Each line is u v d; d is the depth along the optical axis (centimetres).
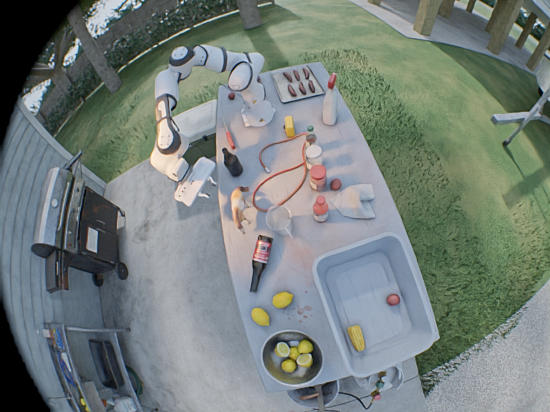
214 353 135.3
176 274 153.8
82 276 116.7
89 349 87.8
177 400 115.1
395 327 78.5
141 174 185.2
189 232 165.6
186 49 55.4
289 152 103.1
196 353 133.8
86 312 106.4
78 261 96.6
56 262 61.6
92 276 128.3
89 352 85.7
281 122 109.7
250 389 127.3
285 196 95.7
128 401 81.0
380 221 92.8
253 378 130.8
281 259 87.1
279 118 110.7
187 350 133.8
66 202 79.2
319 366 67.4
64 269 67.5
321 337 77.7
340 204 94.6
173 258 157.9
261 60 79.5
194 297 148.8
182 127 154.5
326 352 75.7
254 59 76.1
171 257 158.1
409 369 134.5
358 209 90.3
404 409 122.2
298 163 101.1
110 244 135.1
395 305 78.9
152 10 214.6
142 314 139.4
